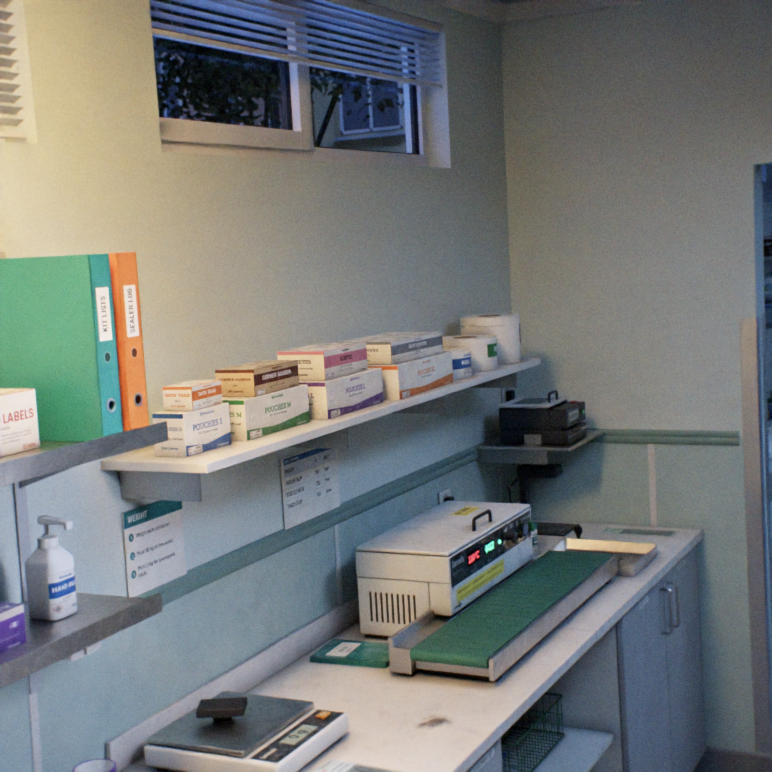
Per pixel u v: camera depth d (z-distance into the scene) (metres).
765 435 4.541
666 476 4.606
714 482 4.534
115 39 2.746
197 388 2.699
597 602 3.737
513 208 4.742
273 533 3.292
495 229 4.648
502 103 4.705
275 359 3.308
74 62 2.630
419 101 4.271
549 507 4.816
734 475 4.501
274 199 3.306
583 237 4.638
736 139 4.369
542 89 4.643
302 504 3.416
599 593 3.827
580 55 4.568
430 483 4.150
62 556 2.348
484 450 4.472
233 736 2.689
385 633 3.483
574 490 4.765
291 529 3.363
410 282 4.021
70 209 2.614
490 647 3.145
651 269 4.543
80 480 2.637
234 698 2.810
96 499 2.681
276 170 3.315
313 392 3.113
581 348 4.689
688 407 4.543
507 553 3.745
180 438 2.665
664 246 4.514
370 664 3.282
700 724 4.574
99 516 2.690
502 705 2.973
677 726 4.297
